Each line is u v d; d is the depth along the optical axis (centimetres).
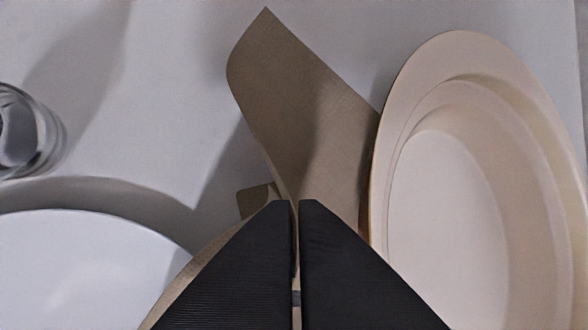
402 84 22.9
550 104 27.0
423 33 30.5
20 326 20.6
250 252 8.9
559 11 35.7
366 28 28.8
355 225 27.2
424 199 29.2
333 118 27.5
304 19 27.2
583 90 43.6
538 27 34.8
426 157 29.3
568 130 35.9
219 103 25.1
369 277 8.2
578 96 36.4
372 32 29.0
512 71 25.8
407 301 7.6
